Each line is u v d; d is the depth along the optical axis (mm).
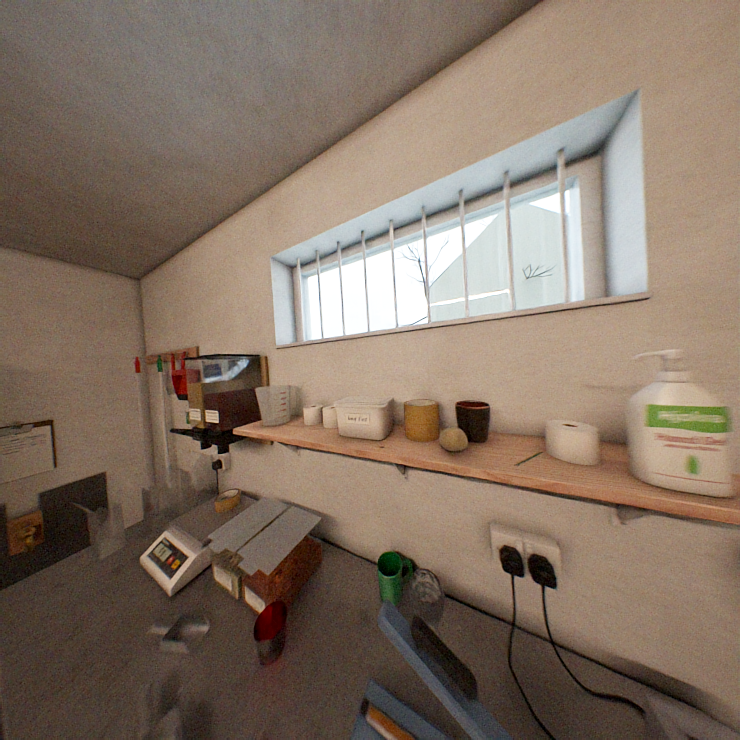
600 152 520
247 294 1009
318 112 640
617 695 405
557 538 492
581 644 480
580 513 471
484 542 566
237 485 1122
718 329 372
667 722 309
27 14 440
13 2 426
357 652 491
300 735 385
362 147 686
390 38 503
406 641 315
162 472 1602
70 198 886
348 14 465
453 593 611
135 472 1578
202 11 450
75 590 678
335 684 444
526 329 503
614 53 417
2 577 1113
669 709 320
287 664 478
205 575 702
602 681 426
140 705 405
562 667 448
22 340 1199
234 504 892
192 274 1252
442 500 614
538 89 473
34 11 437
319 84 577
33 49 487
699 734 298
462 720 276
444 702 286
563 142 499
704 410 265
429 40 510
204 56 513
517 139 495
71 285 1359
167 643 508
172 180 833
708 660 394
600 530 457
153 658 502
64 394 1316
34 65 511
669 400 281
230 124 657
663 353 293
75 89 557
